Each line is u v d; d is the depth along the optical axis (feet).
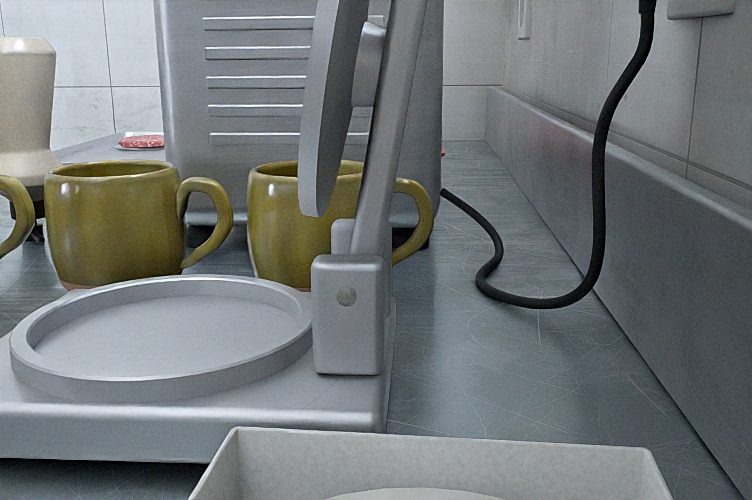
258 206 1.524
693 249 1.064
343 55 0.893
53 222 1.549
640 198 1.323
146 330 1.188
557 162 2.131
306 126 0.855
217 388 0.969
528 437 1.046
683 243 1.104
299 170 0.900
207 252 1.653
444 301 1.618
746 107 1.119
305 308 1.182
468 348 1.361
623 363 1.291
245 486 0.793
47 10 4.584
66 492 0.922
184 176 1.971
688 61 1.365
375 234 1.023
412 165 1.924
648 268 1.272
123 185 1.516
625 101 1.784
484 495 0.741
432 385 1.211
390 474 0.769
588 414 1.111
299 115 1.899
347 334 0.994
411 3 0.943
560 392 1.183
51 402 0.945
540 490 0.753
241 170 1.957
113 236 1.526
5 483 0.943
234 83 1.888
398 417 1.106
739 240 0.911
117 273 1.550
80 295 1.254
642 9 1.292
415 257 1.965
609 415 1.107
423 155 1.923
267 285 1.304
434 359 1.313
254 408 0.926
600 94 2.034
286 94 1.898
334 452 0.770
